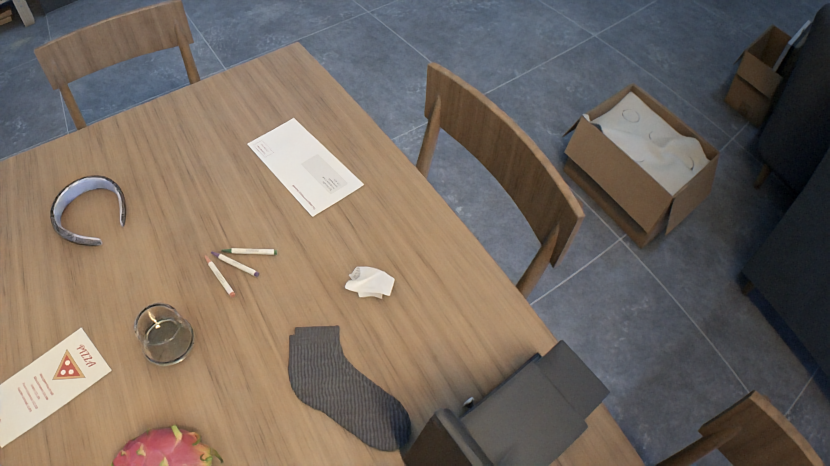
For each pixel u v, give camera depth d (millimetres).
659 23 1788
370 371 620
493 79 1904
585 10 2016
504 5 2221
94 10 3325
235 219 884
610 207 1291
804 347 683
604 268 1197
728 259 1004
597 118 1360
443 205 772
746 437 326
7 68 3090
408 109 1936
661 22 1787
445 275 684
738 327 858
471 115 881
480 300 635
